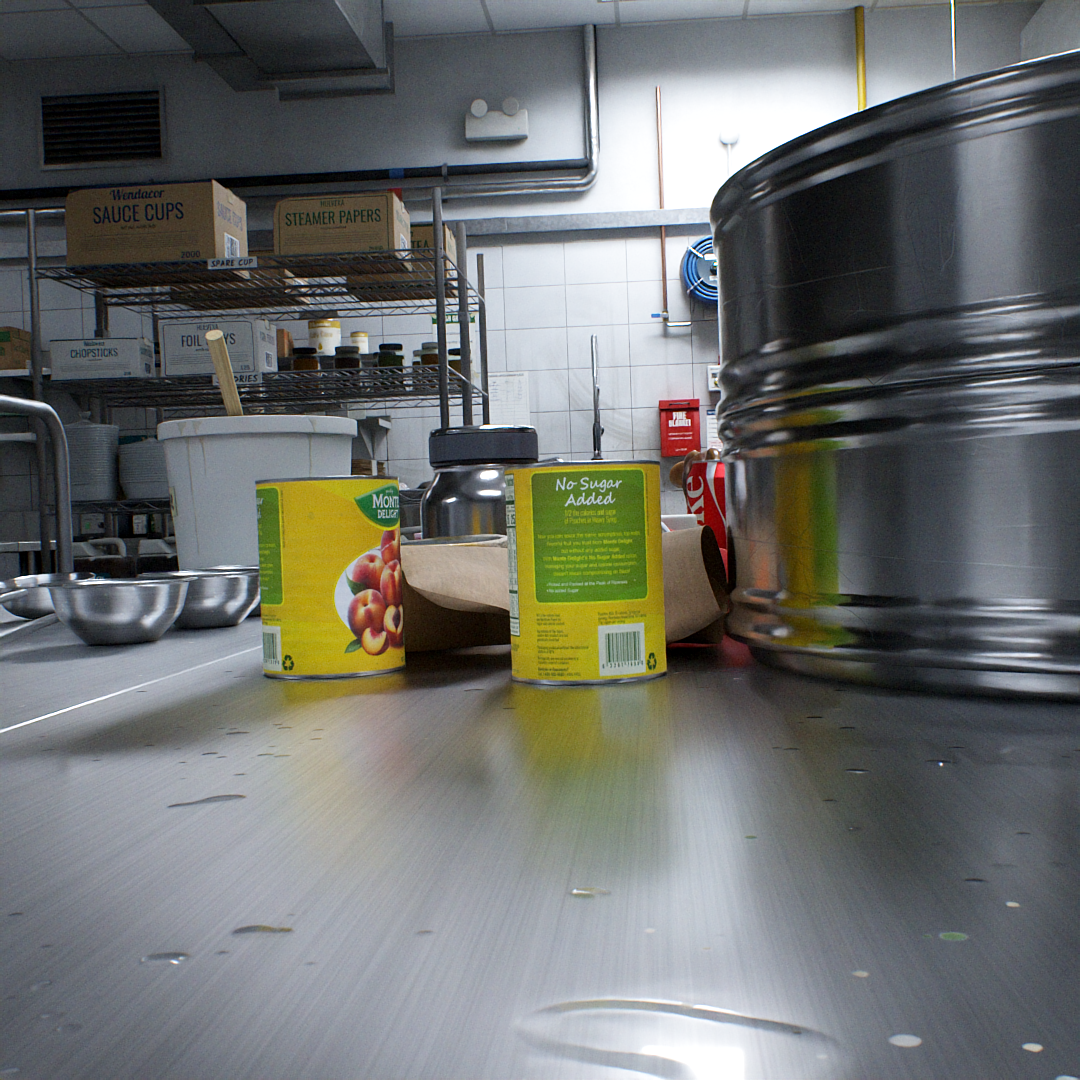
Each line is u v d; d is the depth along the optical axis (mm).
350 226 3985
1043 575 521
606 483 642
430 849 327
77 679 755
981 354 530
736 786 390
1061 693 528
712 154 6674
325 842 339
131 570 4062
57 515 2273
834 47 6623
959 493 543
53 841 351
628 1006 217
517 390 6764
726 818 349
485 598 747
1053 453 516
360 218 3982
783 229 621
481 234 6714
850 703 549
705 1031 205
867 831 329
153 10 6254
